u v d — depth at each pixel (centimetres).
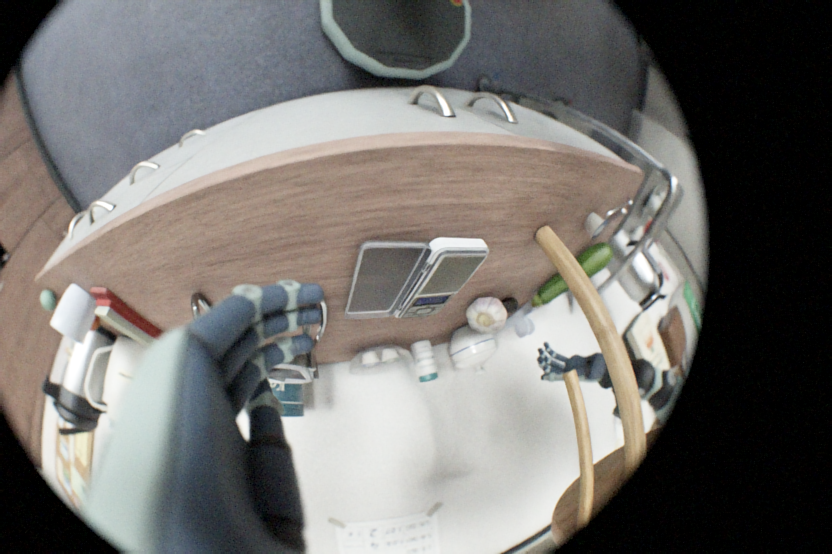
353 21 36.1
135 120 60.0
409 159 10.1
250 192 11.0
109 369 23.7
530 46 39.6
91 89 34.7
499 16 33.8
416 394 35.7
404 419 32.3
